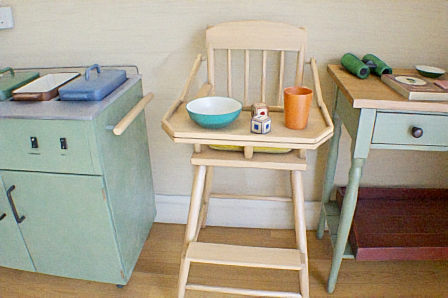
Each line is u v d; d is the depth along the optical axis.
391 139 0.944
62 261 1.141
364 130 0.934
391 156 1.397
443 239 1.177
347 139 1.383
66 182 0.983
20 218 1.051
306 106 0.762
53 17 1.268
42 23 1.281
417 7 1.130
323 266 1.367
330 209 1.390
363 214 1.338
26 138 0.934
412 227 1.251
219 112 0.861
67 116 0.882
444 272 1.289
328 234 1.546
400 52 1.208
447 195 1.400
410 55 1.209
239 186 1.530
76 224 1.053
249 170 1.489
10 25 1.267
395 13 1.150
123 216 1.133
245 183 1.520
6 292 1.210
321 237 1.513
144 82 1.357
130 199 1.198
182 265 1.106
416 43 1.187
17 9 1.262
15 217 1.021
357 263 1.373
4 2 1.252
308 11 1.182
